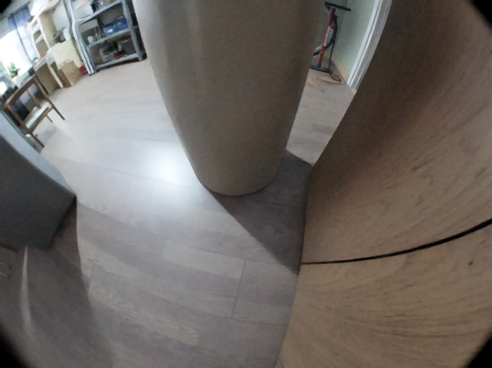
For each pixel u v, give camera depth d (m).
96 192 0.538
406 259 0.091
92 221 0.477
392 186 0.136
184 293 0.388
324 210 0.318
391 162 0.142
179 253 0.447
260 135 0.304
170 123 0.720
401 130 0.125
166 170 0.590
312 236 0.348
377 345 0.065
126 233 0.467
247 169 0.401
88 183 0.558
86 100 0.968
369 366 0.052
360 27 0.648
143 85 0.957
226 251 0.455
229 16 0.114
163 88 0.235
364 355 0.069
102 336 0.259
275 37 0.145
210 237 0.475
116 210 0.505
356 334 0.101
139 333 0.300
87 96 1.010
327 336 0.145
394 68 0.118
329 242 0.259
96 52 1.238
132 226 0.480
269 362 0.274
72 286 0.334
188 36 0.136
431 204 0.079
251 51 0.158
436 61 0.052
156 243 0.458
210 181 0.477
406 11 0.052
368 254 0.149
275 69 0.188
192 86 0.204
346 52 0.960
